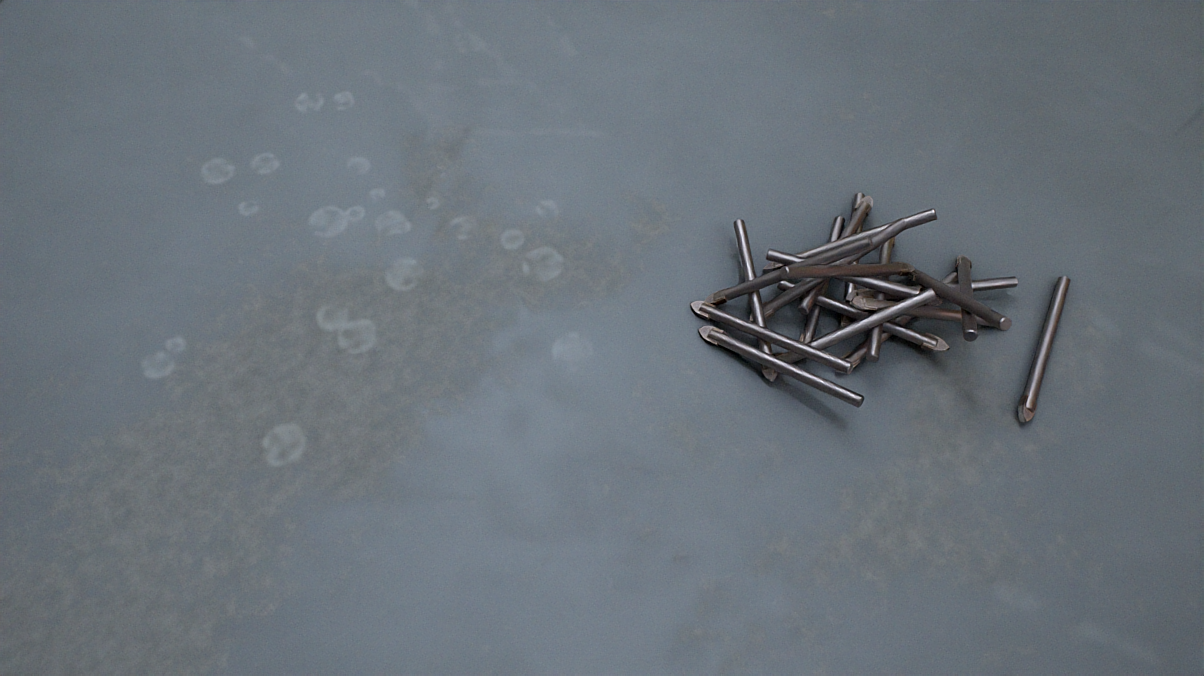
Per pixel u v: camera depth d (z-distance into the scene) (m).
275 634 0.283
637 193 0.368
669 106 0.391
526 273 0.349
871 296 0.336
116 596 0.288
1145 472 0.311
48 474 0.308
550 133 0.383
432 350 0.332
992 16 0.420
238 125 0.384
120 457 0.311
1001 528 0.301
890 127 0.387
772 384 0.326
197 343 0.333
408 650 0.281
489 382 0.326
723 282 0.348
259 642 0.282
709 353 0.332
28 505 0.302
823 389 0.306
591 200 0.366
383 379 0.326
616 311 0.341
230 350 0.332
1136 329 0.339
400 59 0.404
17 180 0.369
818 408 0.322
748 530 0.300
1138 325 0.340
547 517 0.302
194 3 0.420
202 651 0.280
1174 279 0.350
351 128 0.384
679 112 0.390
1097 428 0.319
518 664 0.279
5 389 0.323
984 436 0.317
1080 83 0.400
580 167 0.375
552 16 0.418
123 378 0.326
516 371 0.328
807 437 0.317
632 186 0.370
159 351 0.331
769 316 0.335
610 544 0.297
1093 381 0.328
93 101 0.390
